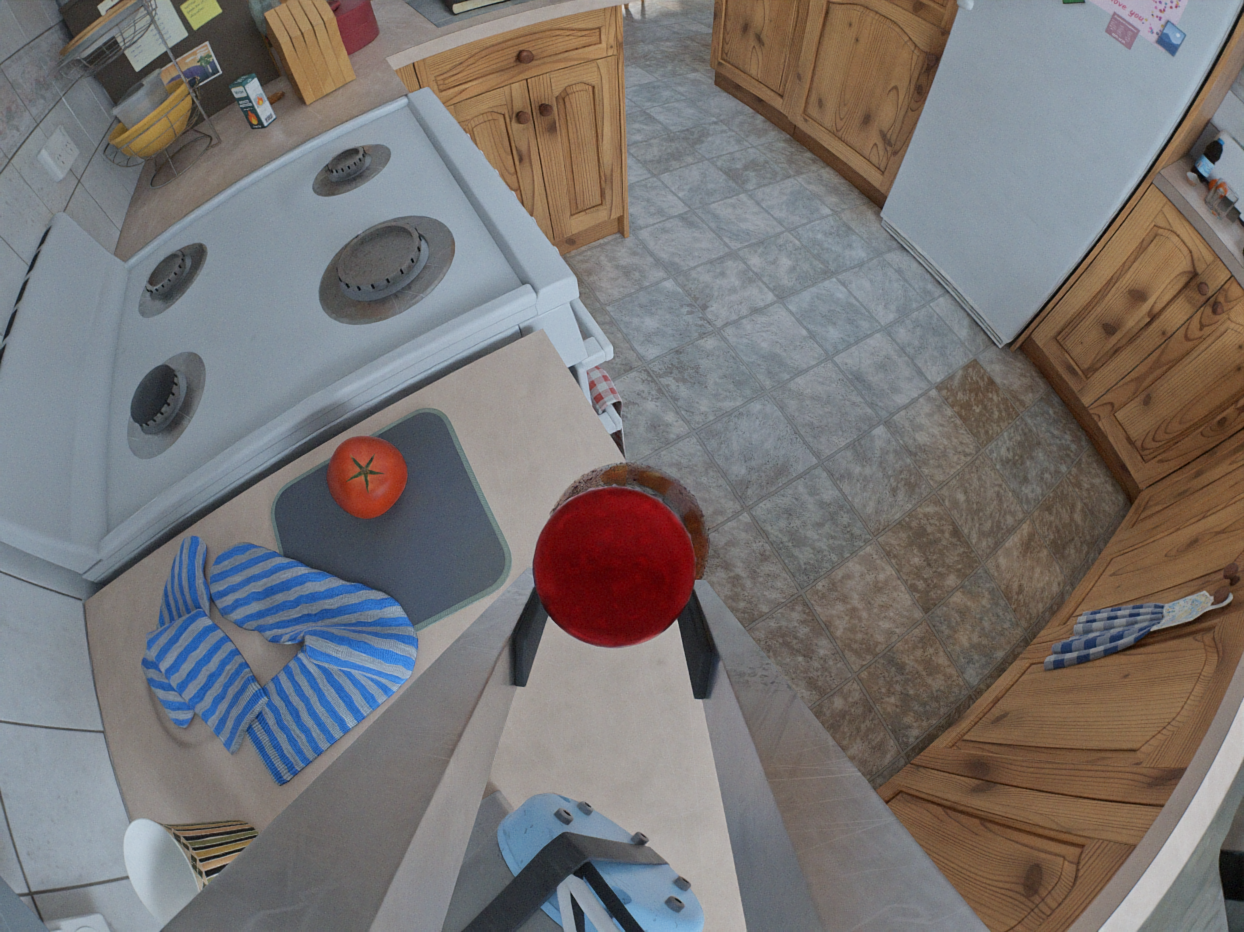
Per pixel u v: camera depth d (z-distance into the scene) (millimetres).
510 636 77
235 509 406
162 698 306
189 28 610
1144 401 1038
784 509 1305
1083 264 1070
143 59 588
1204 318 744
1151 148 648
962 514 1271
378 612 358
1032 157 998
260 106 689
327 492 407
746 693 63
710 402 1441
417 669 350
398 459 376
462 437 428
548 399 440
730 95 2172
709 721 76
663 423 1419
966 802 623
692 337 1535
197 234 570
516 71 1016
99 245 496
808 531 1278
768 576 1235
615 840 175
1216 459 771
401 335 455
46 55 350
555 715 336
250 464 414
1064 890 297
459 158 554
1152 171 713
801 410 1422
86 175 533
